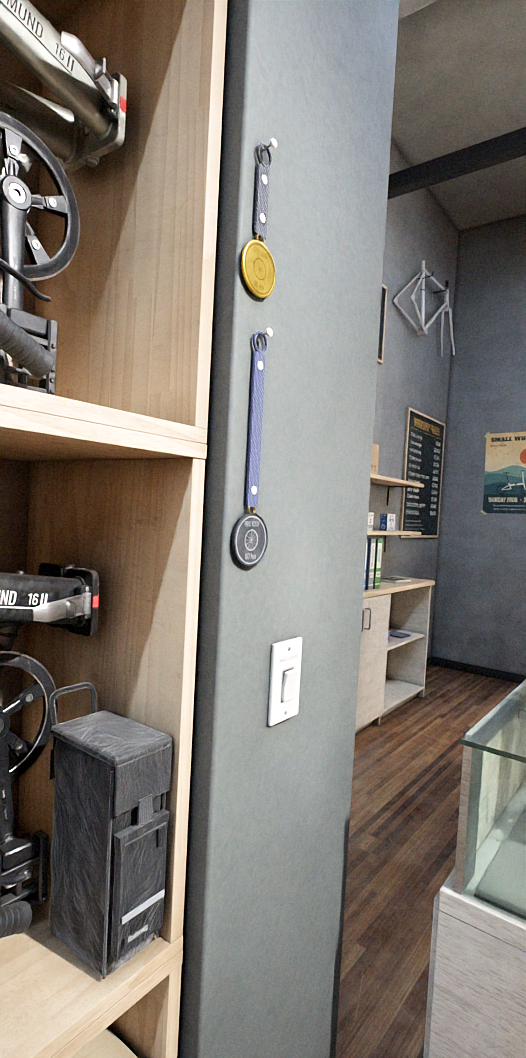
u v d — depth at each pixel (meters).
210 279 0.695
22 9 0.622
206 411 0.706
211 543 0.719
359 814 2.527
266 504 0.770
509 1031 0.839
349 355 0.925
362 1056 1.394
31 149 0.699
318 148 0.811
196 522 0.707
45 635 0.899
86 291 0.828
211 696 0.720
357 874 2.102
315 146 0.805
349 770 1.031
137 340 0.758
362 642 3.313
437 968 0.906
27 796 0.935
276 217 0.744
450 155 3.292
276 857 0.853
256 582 0.765
